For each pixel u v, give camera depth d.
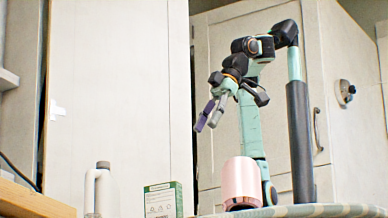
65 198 2.474
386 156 3.538
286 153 3.115
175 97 2.768
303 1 3.271
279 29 2.347
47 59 2.613
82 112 2.596
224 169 1.774
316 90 3.128
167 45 2.825
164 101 2.747
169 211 1.828
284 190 3.064
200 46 3.427
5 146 2.563
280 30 2.344
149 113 2.706
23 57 2.642
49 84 2.572
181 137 2.728
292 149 2.290
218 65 3.369
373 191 3.314
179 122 2.743
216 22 3.428
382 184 3.420
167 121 2.727
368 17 3.833
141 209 2.580
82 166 2.536
